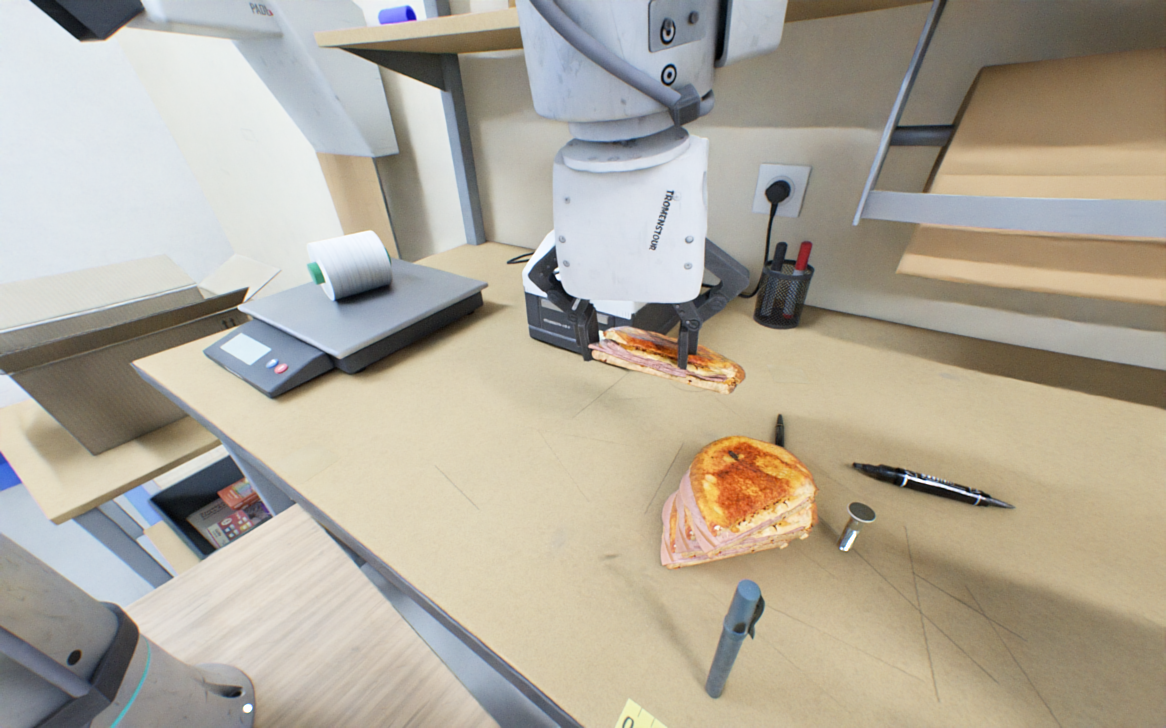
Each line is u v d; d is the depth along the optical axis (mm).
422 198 1322
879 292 762
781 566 389
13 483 1751
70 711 267
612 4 175
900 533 415
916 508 438
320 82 1021
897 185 679
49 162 1866
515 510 450
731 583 378
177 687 344
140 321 825
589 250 284
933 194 472
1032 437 519
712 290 309
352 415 588
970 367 643
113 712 295
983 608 358
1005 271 492
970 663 326
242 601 481
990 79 456
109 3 802
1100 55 434
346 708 395
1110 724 301
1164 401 570
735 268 284
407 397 619
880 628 345
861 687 313
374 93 1100
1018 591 370
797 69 679
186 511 1324
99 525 843
